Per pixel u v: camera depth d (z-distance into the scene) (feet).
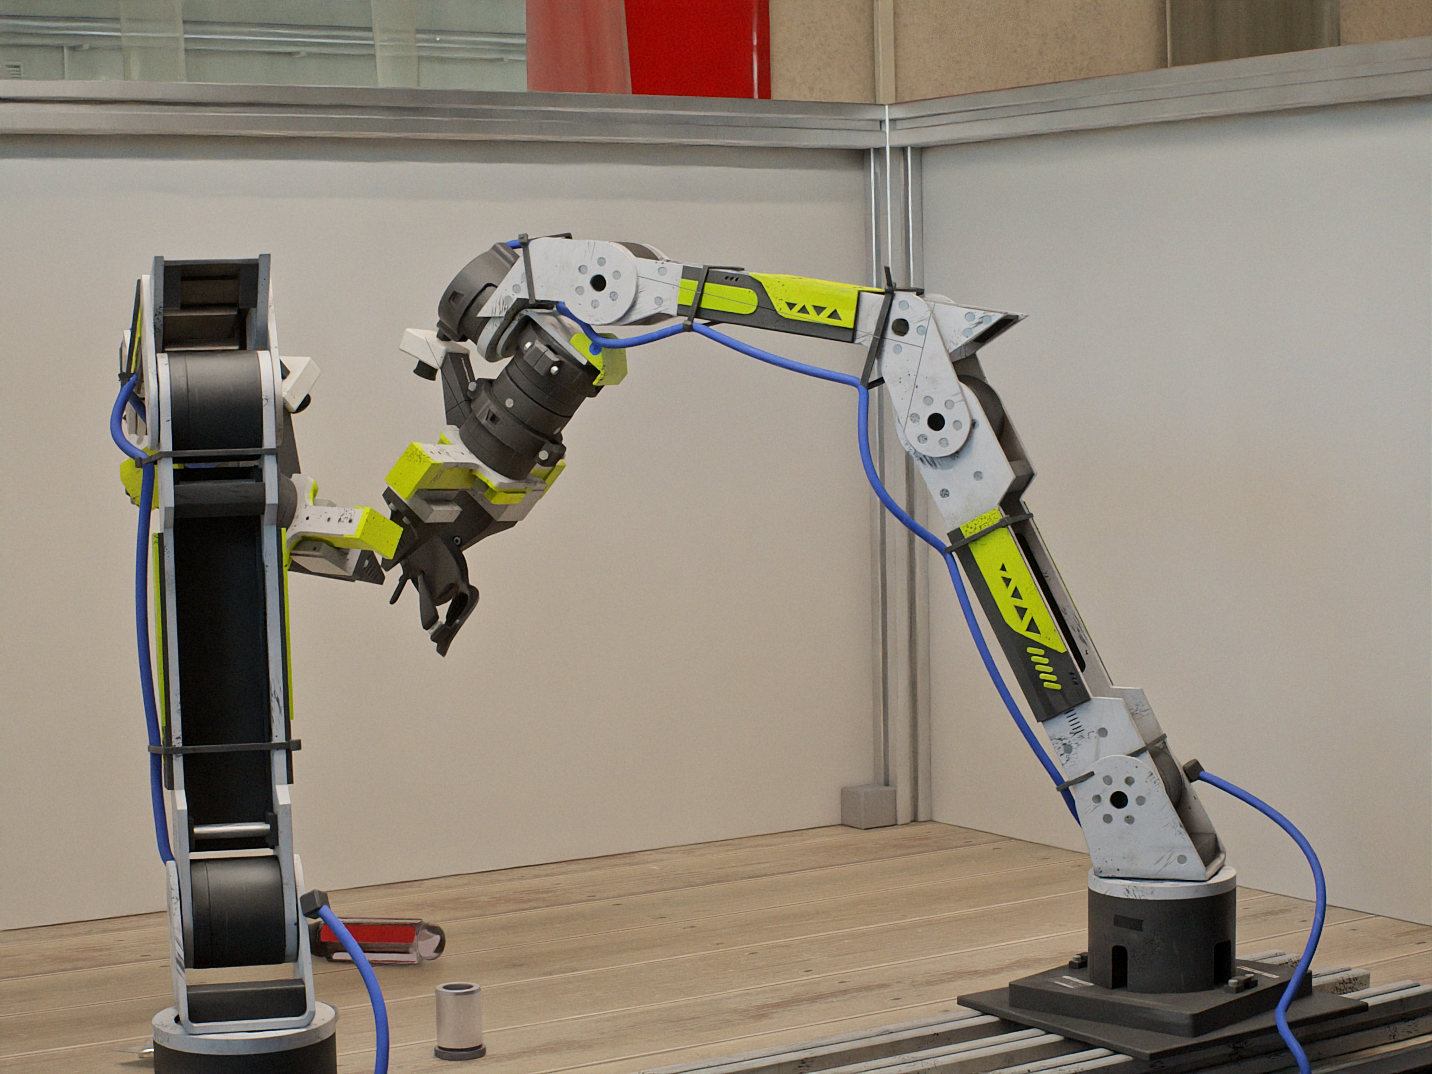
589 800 8.094
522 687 7.957
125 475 5.521
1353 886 7.082
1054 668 5.634
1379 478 6.943
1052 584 5.812
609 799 8.130
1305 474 7.167
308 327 7.547
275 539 4.651
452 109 7.644
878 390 8.536
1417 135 6.765
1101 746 5.619
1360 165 6.937
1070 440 7.967
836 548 8.535
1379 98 6.819
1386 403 6.908
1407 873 6.917
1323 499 7.116
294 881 4.573
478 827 7.897
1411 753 6.890
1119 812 5.597
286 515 5.739
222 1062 4.432
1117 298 7.761
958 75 10.226
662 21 9.440
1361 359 6.974
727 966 6.650
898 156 8.442
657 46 9.434
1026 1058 5.446
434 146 7.732
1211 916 5.559
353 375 7.627
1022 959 6.648
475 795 7.888
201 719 4.703
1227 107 7.152
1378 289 6.910
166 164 7.300
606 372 6.018
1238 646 7.414
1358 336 6.979
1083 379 7.904
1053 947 6.770
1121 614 7.815
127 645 7.298
